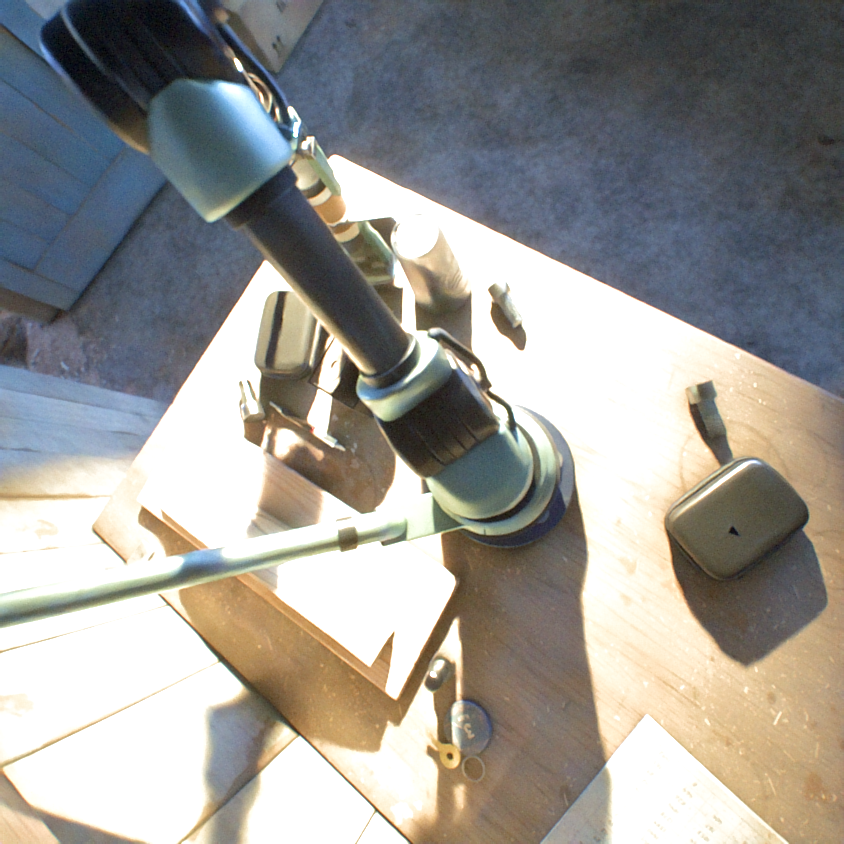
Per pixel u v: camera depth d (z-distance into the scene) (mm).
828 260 1379
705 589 566
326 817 561
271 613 687
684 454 596
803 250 1400
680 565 576
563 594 600
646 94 1597
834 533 545
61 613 368
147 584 382
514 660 601
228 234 1910
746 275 1425
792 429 573
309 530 426
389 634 614
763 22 1545
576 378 643
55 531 736
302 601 609
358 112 1863
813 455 563
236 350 780
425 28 1857
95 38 195
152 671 606
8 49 1410
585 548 604
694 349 614
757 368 593
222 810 497
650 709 558
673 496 590
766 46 1529
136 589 381
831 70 1468
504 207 1648
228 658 691
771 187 1451
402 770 610
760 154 1476
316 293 277
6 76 1447
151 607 707
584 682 579
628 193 1553
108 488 936
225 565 399
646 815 537
